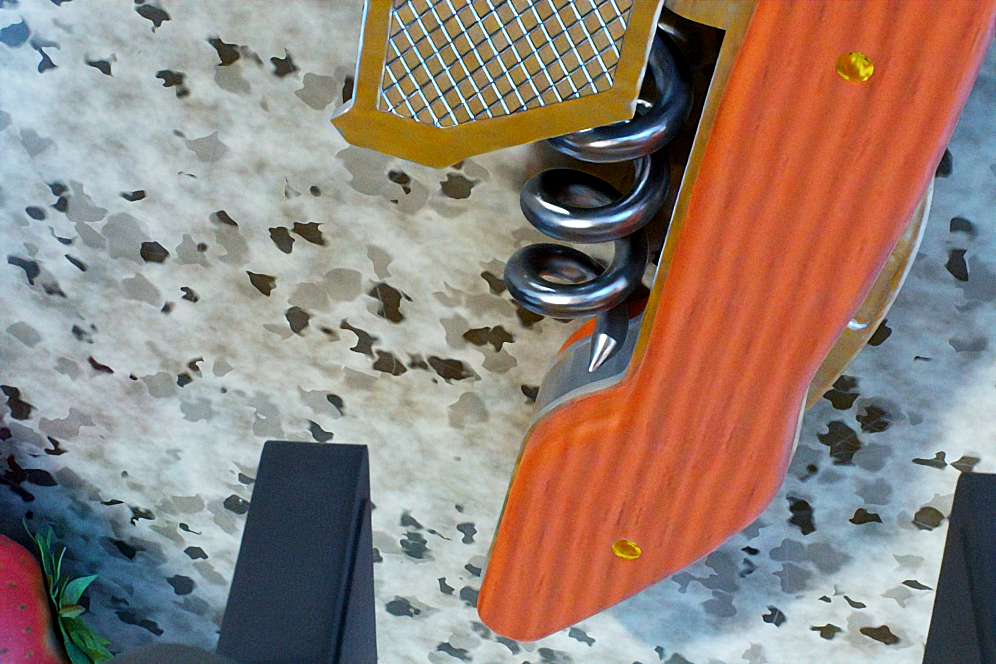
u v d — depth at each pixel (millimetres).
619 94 128
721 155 129
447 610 193
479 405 172
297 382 175
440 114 133
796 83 124
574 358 158
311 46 149
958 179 144
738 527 153
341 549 78
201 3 149
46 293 175
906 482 166
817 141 126
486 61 129
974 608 78
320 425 178
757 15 122
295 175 159
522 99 131
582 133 134
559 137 135
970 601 79
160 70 155
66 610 195
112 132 160
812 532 173
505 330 165
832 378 149
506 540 160
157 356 177
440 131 134
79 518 197
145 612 205
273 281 167
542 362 166
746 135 127
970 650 78
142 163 162
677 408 145
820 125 125
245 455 184
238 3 148
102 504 194
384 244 162
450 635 195
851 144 126
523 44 128
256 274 167
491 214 157
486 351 167
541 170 152
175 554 197
